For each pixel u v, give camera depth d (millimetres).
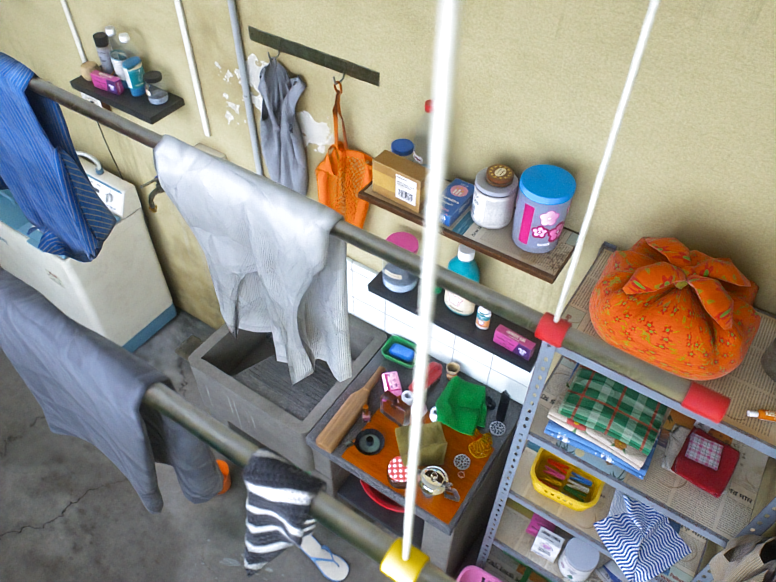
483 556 2448
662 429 1796
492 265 2018
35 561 2724
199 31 2121
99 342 544
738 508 1644
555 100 1547
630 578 1884
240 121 2293
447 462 2188
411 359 2449
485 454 2200
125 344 3350
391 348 2476
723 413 508
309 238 658
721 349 1349
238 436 491
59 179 938
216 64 2175
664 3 1282
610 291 1441
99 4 2339
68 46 2633
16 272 3314
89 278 2953
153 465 616
